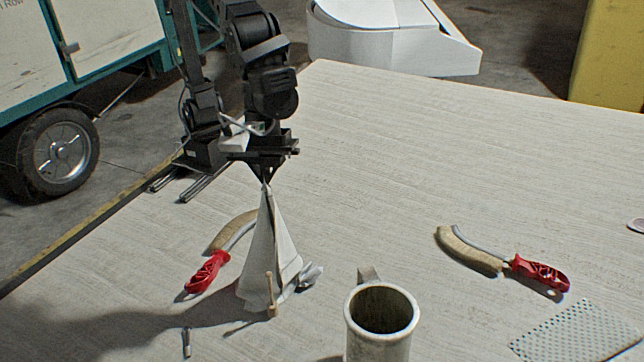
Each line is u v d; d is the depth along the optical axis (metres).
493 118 1.483
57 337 0.880
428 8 2.665
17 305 0.941
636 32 2.810
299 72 1.799
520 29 4.455
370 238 1.068
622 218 1.104
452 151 1.341
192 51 1.120
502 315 0.896
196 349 0.852
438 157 1.319
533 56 3.950
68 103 2.643
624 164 1.273
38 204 2.534
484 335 0.862
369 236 1.073
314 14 2.267
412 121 1.480
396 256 1.022
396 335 0.634
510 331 0.868
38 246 2.279
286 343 0.857
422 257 1.018
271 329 0.881
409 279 0.970
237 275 0.989
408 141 1.388
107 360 0.839
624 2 2.747
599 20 2.848
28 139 2.296
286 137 0.774
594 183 1.210
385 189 1.209
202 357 0.839
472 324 0.881
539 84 3.536
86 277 0.995
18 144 2.238
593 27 2.881
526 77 3.637
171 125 3.174
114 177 2.714
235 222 1.099
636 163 1.275
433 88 1.659
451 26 2.460
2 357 0.850
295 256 0.933
